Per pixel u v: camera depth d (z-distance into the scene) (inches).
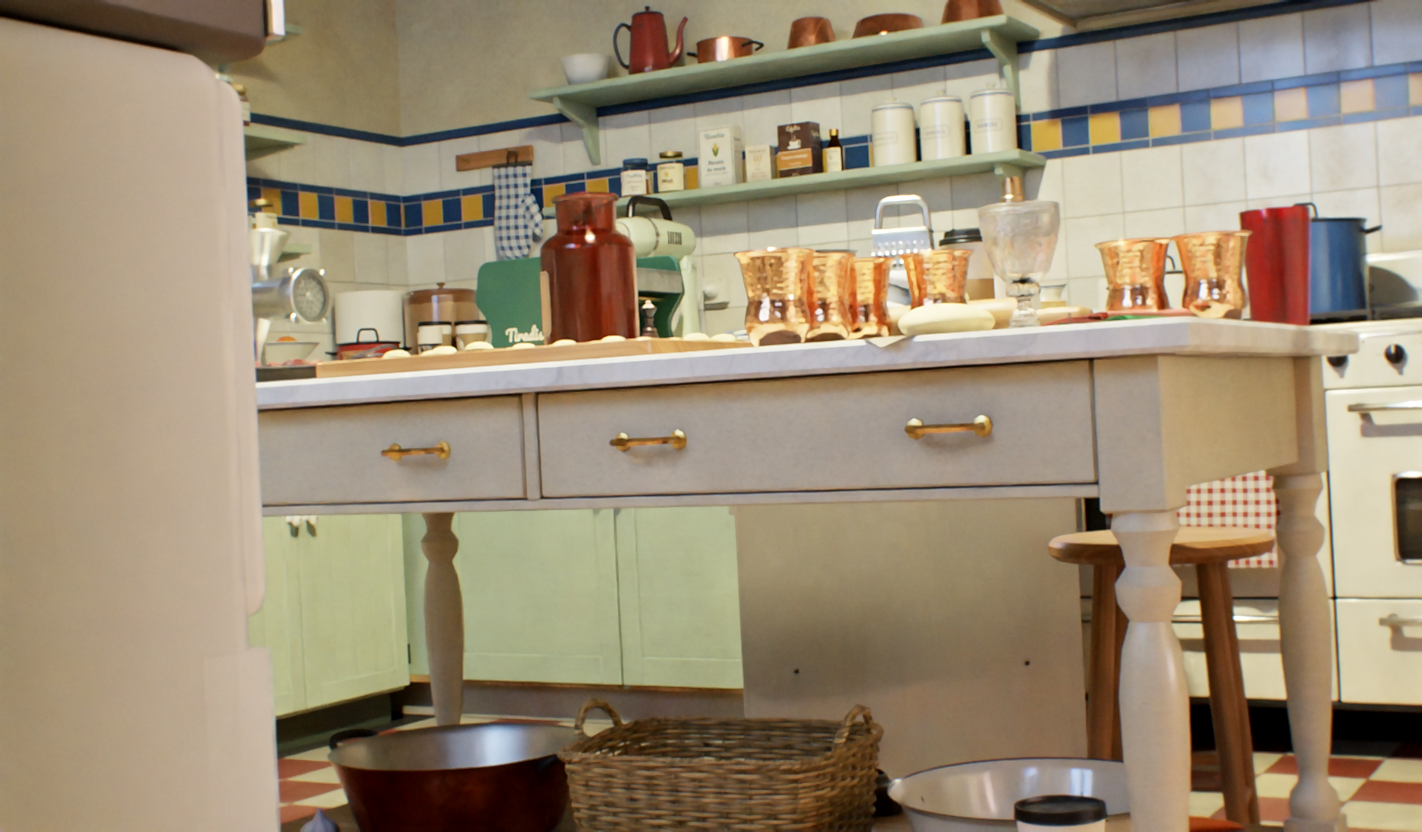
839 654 125.28
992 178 182.90
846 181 184.66
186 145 12.71
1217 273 79.37
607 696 179.87
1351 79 165.68
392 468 83.12
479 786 92.89
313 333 205.03
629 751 96.50
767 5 195.39
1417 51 162.84
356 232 212.20
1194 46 172.64
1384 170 164.43
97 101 12.04
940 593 124.54
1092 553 99.65
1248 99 170.27
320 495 85.29
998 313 84.79
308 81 206.59
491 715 186.95
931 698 124.61
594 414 77.62
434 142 217.67
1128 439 66.02
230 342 13.04
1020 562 123.97
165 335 12.46
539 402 79.02
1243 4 170.59
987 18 173.19
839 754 85.68
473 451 80.83
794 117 193.74
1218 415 75.47
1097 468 66.90
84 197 11.90
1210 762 106.27
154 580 12.27
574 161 207.72
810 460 72.58
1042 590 123.81
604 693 180.04
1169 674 65.98
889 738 124.92
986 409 68.86
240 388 13.27
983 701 124.24
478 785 92.85
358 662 180.00
